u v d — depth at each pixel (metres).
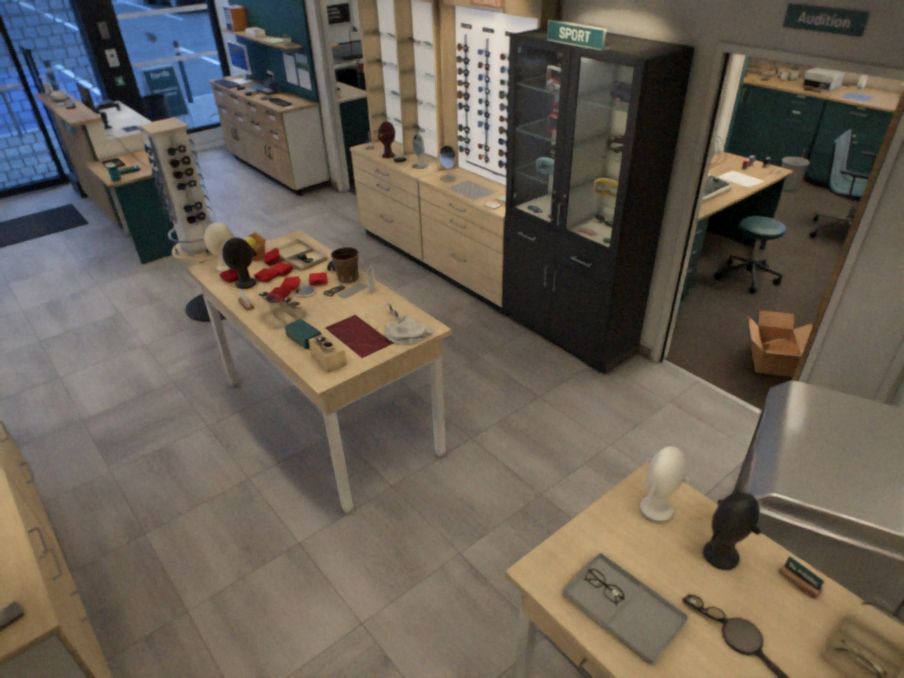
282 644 2.868
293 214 6.615
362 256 5.836
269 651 2.843
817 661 1.842
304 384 2.962
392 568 3.173
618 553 2.151
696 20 3.297
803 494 2.245
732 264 5.562
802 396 2.664
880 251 3.066
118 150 5.887
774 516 2.288
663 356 4.438
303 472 3.705
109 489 3.634
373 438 3.919
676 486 2.142
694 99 3.478
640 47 3.363
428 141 5.411
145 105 7.990
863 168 6.465
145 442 3.936
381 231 5.851
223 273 3.697
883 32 2.711
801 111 6.697
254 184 7.306
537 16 3.876
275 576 3.152
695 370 4.385
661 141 3.547
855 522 2.156
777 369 4.295
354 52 8.999
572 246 4.042
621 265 3.873
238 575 3.161
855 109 6.308
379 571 3.161
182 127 4.299
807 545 2.286
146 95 8.164
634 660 1.857
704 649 1.878
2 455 2.840
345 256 3.686
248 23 7.067
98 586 3.129
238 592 3.085
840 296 3.290
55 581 2.468
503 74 4.441
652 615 1.965
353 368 3.006
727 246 5.833
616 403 4.129
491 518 3.408
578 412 4.068
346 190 7.094
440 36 4.589
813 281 5.301
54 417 4.143
